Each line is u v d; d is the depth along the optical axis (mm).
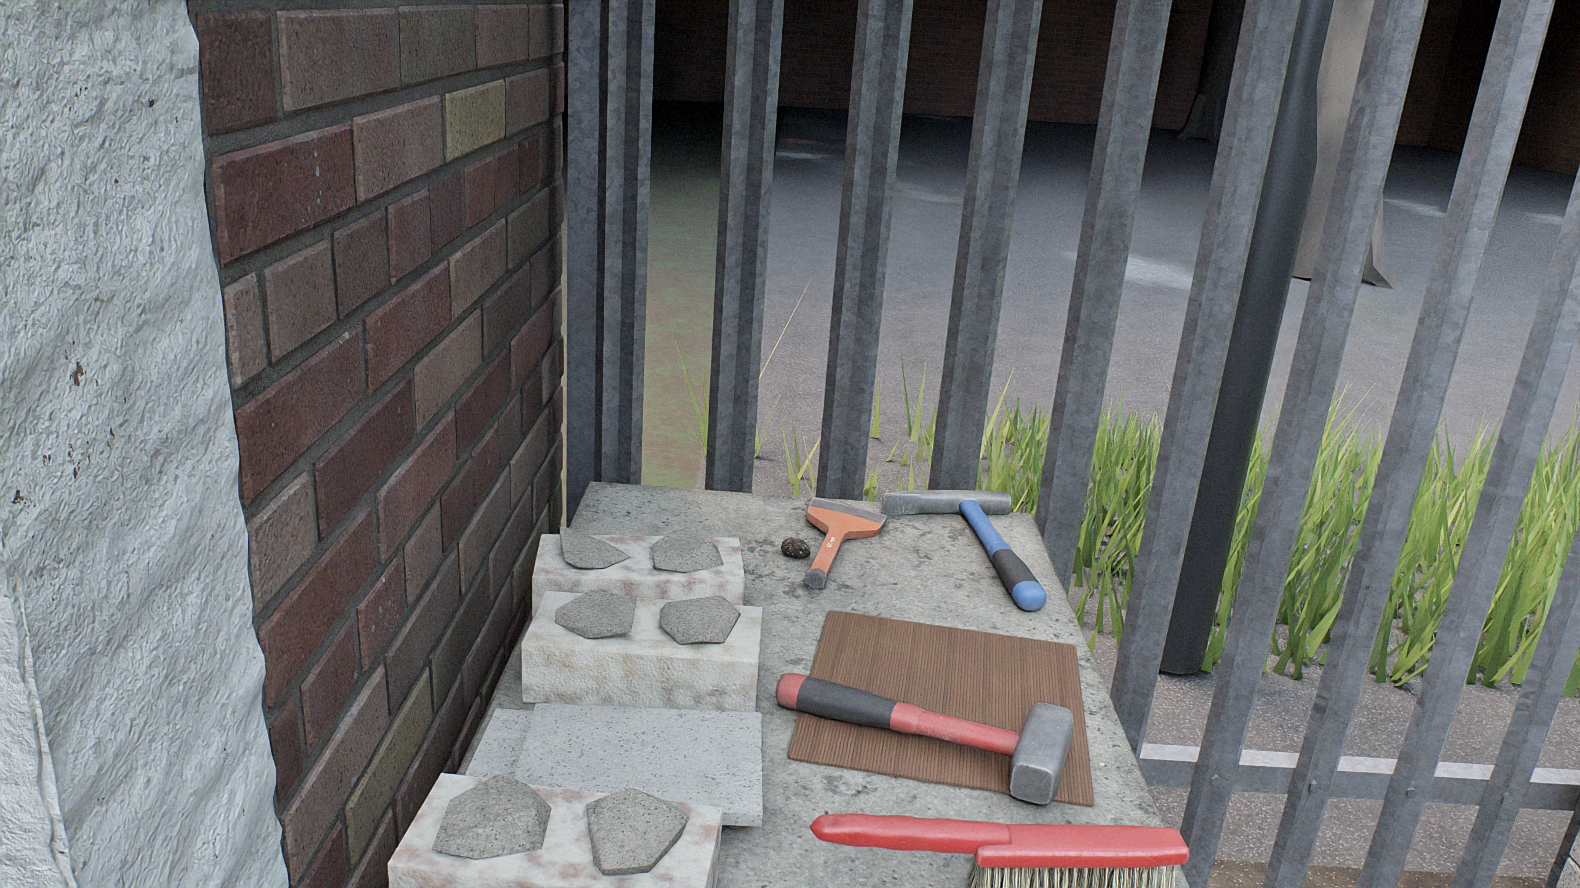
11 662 508
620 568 1194
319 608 841
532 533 1579
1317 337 1530
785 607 1277
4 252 473
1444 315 1523
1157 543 1640
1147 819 980
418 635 1083
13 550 489
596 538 1246
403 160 948
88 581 551
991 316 1520
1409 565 3099
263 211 703
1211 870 2049
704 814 848
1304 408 1571
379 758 995
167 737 638
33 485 502
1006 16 1393
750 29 1405
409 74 947
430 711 1136
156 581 618
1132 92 1427
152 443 601
